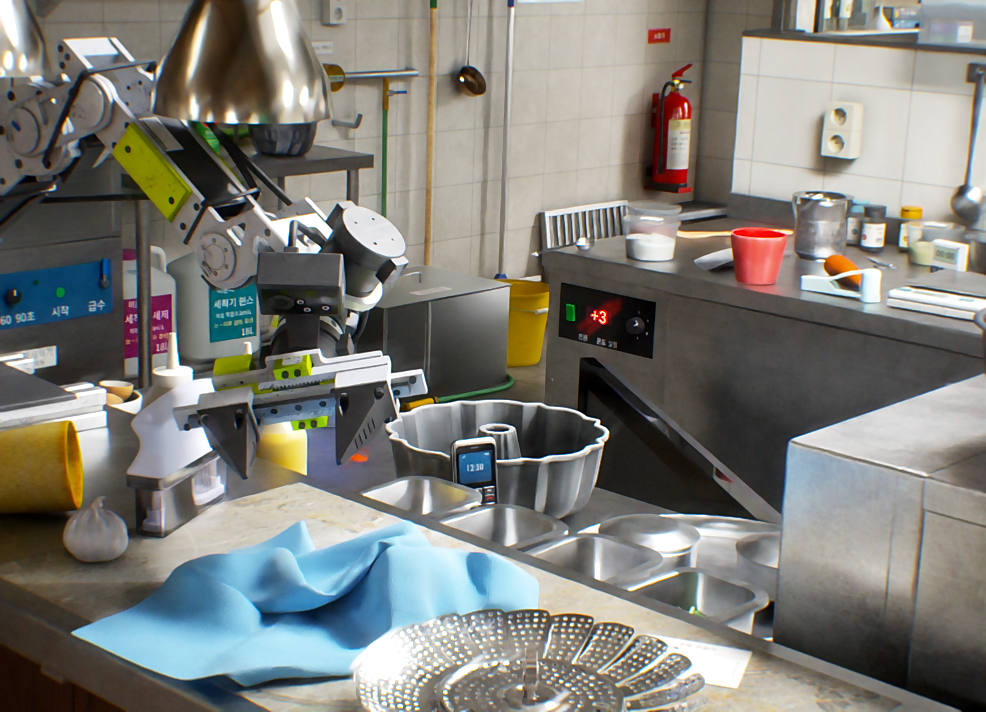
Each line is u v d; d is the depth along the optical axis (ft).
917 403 4.761
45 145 5.012
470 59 20.277
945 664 4.172
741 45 23.232
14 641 4.353
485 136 20.723
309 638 4.160
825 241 11.715
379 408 4.350
